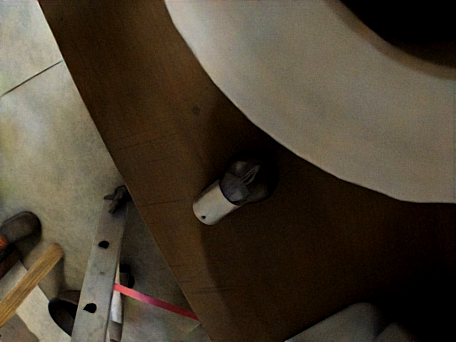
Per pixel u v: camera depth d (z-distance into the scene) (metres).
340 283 0.190
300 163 0.164
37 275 1.621
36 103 1.367
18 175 1.616
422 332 0.190
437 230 0.156
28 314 1.960
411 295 0.179
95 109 0.184
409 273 0.173
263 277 0.205
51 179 1.551
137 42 0.159
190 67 0.157
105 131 0.189
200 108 0.166
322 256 0.185
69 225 1.666
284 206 0.178
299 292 0.203
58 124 1.384
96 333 0.944
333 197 0.167
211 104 0.163
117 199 1.345
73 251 1.757
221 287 0.220
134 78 0.168
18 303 1.495
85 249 1.716
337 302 0.198
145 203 0.205
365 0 0.120
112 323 1.414
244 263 0.204
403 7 0.116
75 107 1.317
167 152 0.183
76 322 0.962
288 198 0.175
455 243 0.156
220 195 0.165
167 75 0.163
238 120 0.163
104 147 1.367
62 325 2.027
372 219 0.165
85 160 1.431
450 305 0.174
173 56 0.157
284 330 0.223
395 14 0.119
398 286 0.179
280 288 0.206
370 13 0.122
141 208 0.208
